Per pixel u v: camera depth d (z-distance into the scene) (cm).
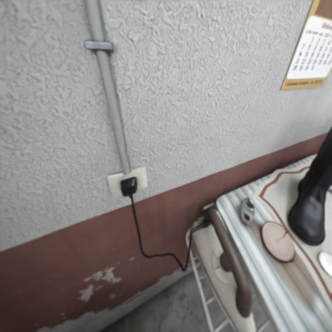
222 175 54.5
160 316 77.2
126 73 24.7
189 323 76.1
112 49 20.7
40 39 18.6
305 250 43.1
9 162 23.2
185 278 90.2
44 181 26.9
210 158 46.4
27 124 22.0
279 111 51.6
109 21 20.7
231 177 58.4
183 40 26.3
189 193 50.2
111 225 40.3
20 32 17.6
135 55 24.1
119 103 26.4
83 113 24.6
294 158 80.8
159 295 83.4
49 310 45.6
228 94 37.2
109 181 32.4
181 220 56.5
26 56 18.7
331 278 38.2
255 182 62.8
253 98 42.2
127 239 46.6
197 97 33.4
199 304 81.9
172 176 42.2
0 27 16.8
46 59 19.7
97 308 59.3
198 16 25.6
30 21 17.5
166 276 77.4
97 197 33.9
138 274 61.5
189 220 59.4
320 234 43.8
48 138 24.0
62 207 31.0
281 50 38.3
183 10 24.1
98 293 54.1
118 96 25.8
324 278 38.1
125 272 55.8
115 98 24.3
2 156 22.4
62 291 44.1
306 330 30.8
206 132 40.0
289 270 38.9
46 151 24.8
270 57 37.7
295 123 61.6
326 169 47.6
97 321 65.2
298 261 40.7
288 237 44.6
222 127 42.0
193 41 27.2
